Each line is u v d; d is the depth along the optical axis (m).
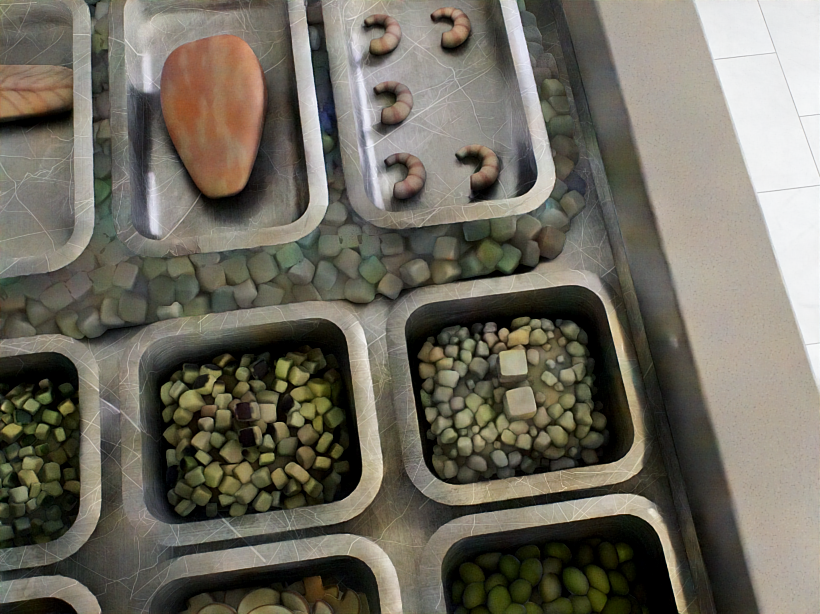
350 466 0.694
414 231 0.741
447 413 0.676
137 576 0.668
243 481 0.651
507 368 0.664
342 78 0.747
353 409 0.667
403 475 0.698
